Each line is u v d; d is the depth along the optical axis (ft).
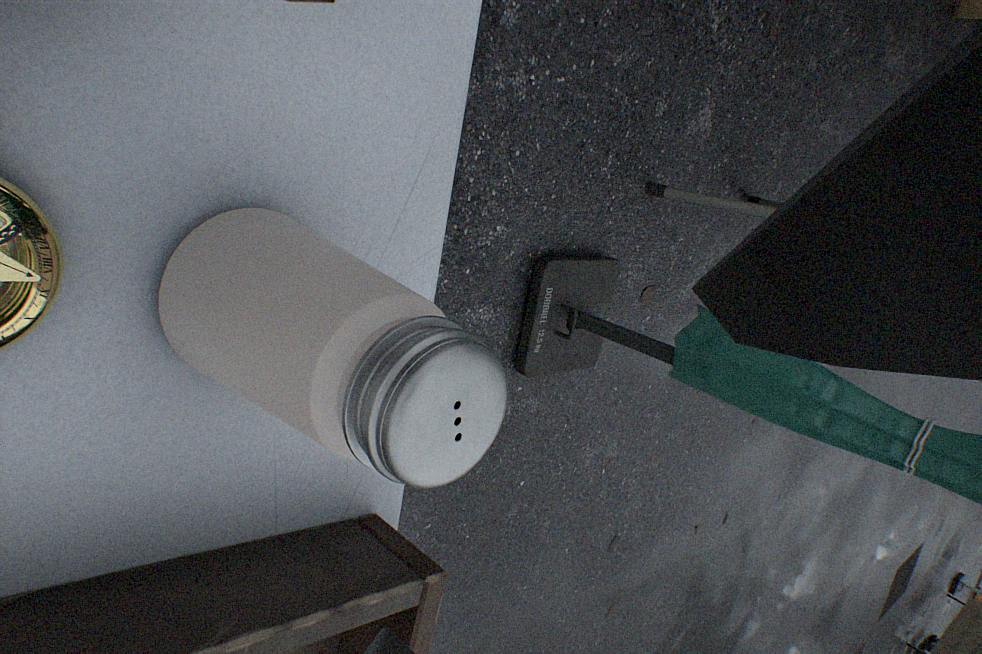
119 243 0.681
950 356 0.229
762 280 0.262
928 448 3.563
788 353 0.287
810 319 0.259
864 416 3.747
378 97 0.823
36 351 0.662
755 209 5.227
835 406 3.827
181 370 0.765
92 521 0.751
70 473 0.719
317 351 0.550
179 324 0.682
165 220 0.704
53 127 0.615
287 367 0.569
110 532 0.768
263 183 0.761
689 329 4.393
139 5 0.630
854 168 0.202
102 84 0.630
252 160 0.745
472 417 0.554
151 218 0.694
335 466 0.957
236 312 0.619
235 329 0.616
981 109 0.168
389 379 0.513
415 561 0.935
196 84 0.683
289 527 0.936
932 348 0.231
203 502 0.835
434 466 0.542
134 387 0.736
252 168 0.747
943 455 3.522
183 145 0.693
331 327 0.554
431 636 0.946
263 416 0.854
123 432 0.743
